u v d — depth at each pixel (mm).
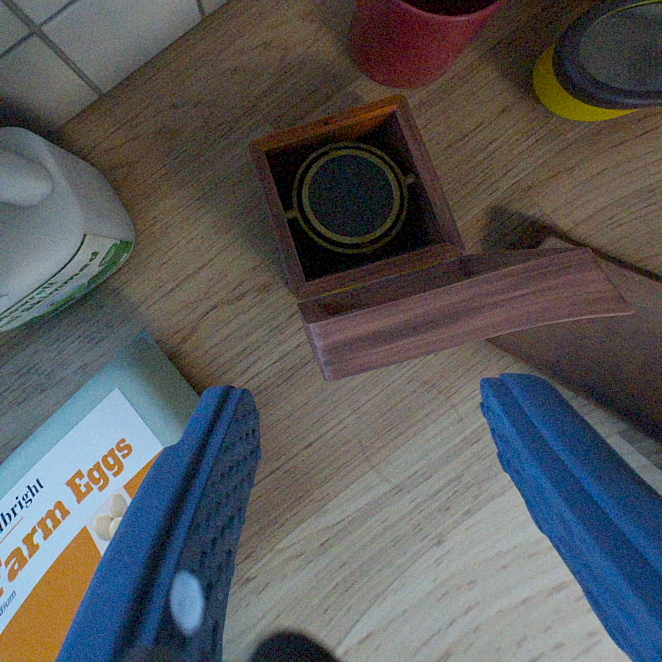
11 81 283
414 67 292
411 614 269
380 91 330
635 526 60
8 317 254
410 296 156
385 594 271
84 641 57
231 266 321
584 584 71
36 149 247
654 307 258
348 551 276
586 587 71
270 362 304
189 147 343
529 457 68
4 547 240
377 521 276
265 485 289
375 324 155
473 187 307
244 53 352
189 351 313
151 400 245
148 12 311
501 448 80
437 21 238
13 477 246
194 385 308
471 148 313
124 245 305
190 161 341
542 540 268
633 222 290
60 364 325
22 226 229
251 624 278
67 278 259
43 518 239
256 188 329
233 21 359
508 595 266
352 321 157
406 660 268
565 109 283
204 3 344
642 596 56
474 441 277
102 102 362
